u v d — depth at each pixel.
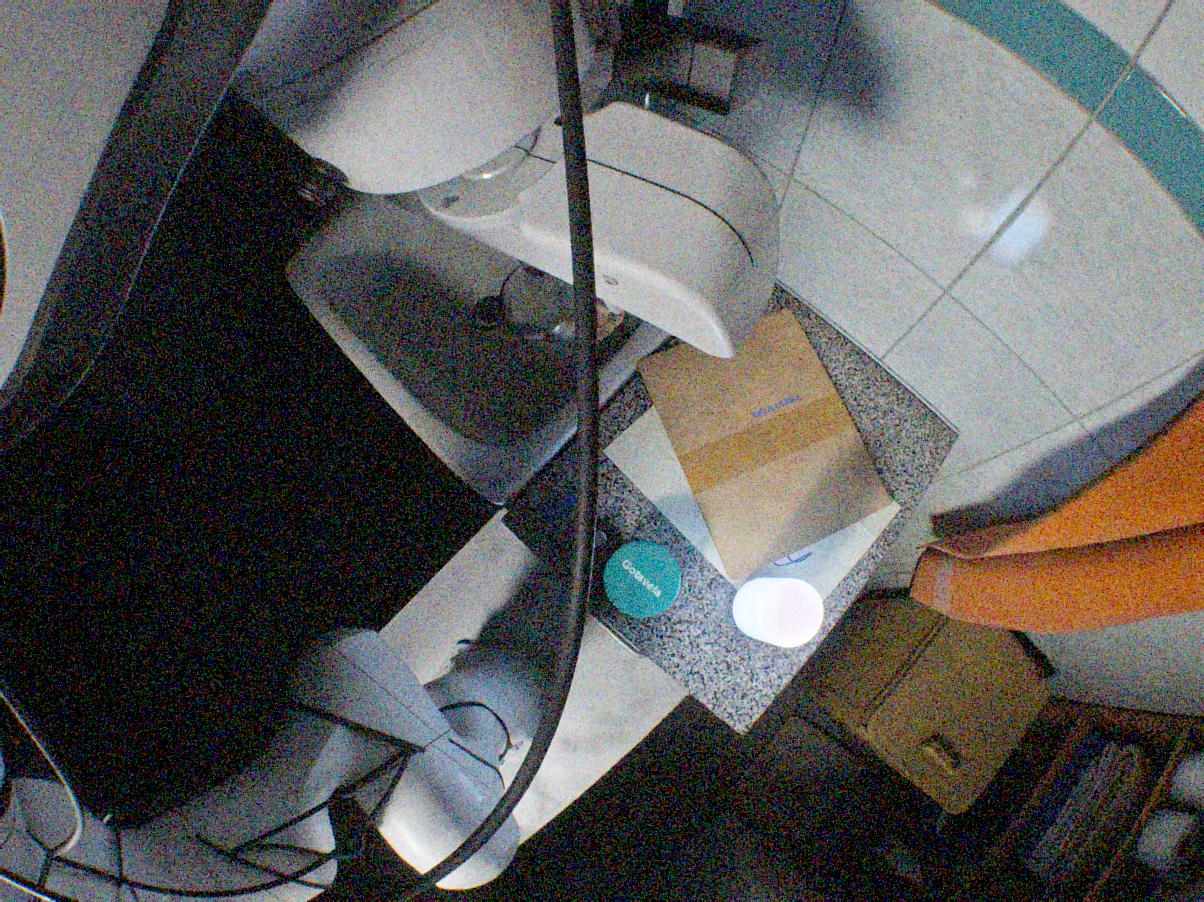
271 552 1.371
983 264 0.377
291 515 1.404
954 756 0.698
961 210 0.354
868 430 0.579
